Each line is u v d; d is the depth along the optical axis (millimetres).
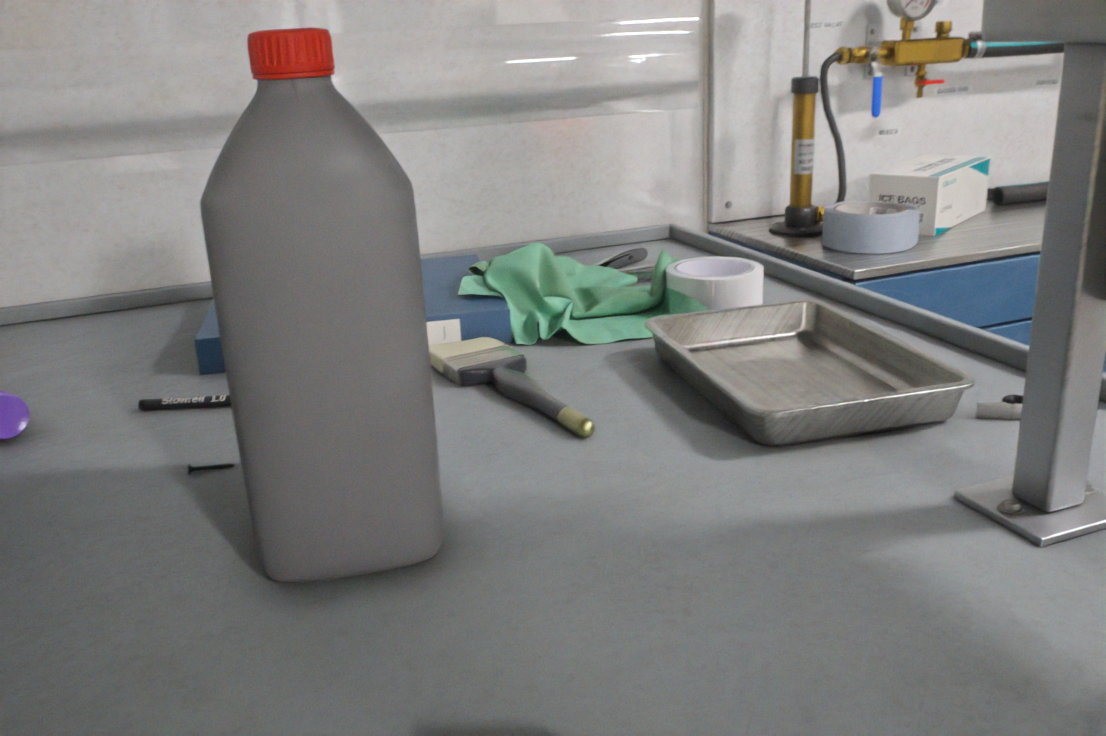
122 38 1082
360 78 1146
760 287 1013
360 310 506
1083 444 579
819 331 924
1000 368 840
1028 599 515
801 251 1215
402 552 557
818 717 436
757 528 599
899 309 963
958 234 1266
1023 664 464
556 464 699
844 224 1191
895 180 1274
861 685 456
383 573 569
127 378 920
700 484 659
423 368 533
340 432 523
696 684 462
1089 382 565
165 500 672
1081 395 566
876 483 648
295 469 525
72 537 627
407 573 568
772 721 435
